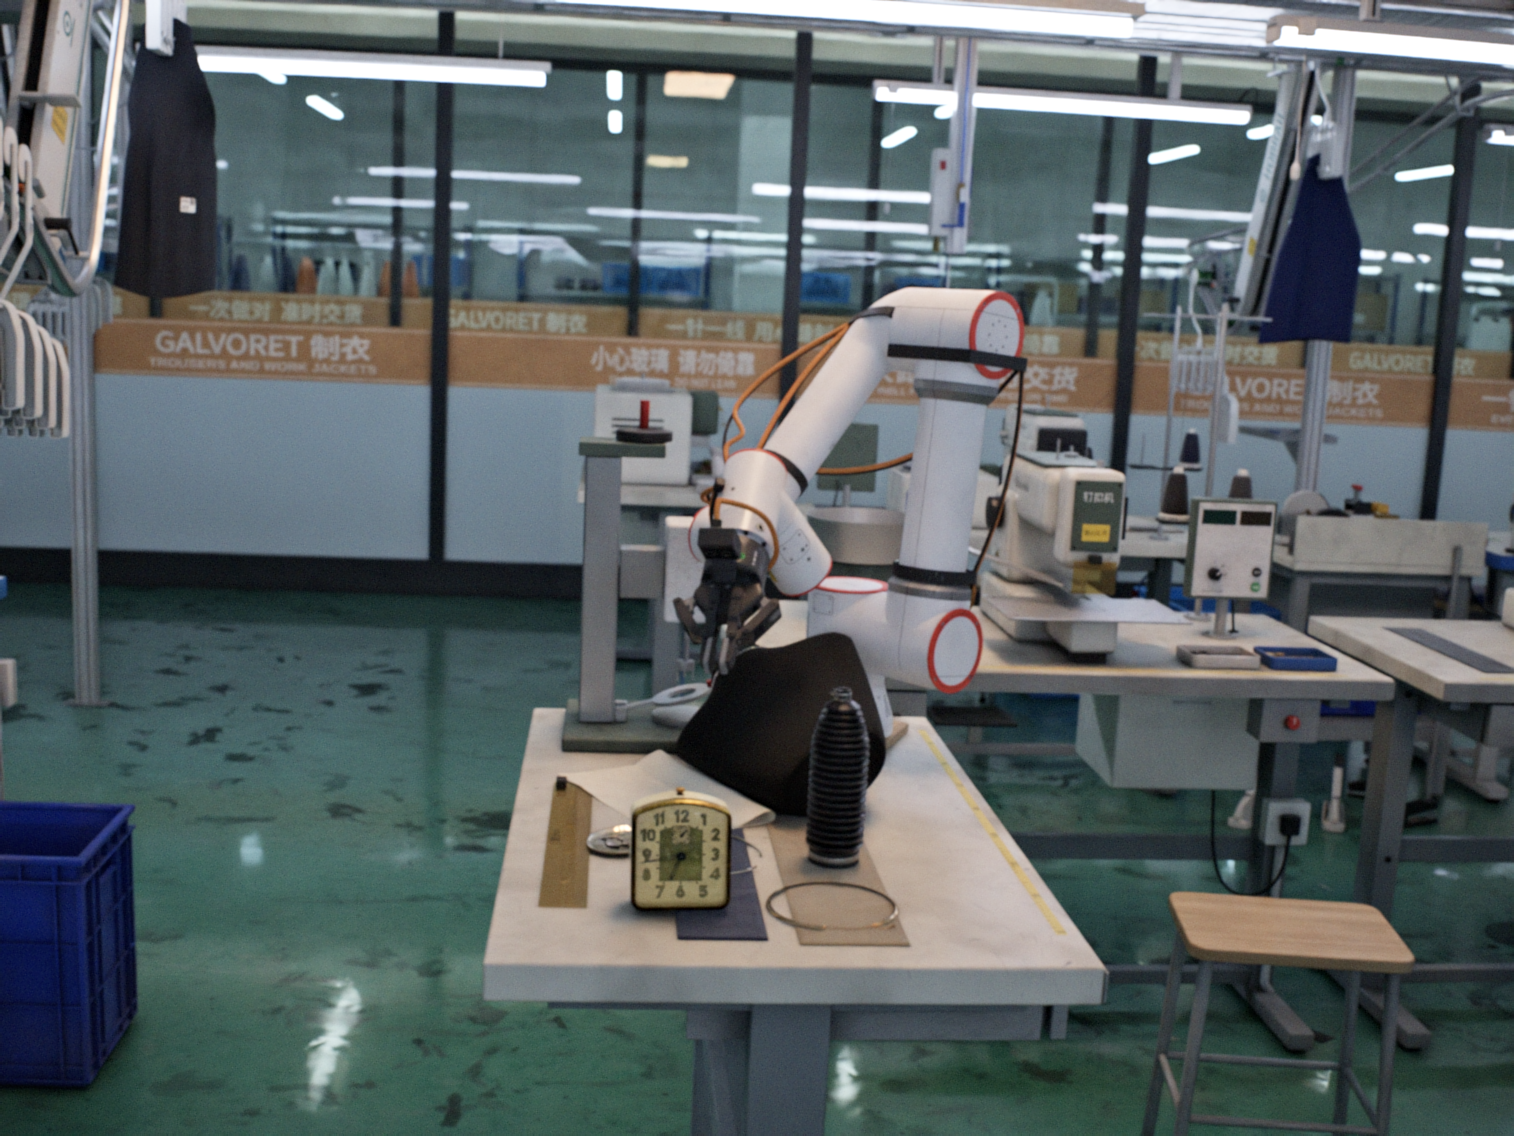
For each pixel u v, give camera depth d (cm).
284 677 559.6
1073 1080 291.1
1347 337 477.9
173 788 432.6
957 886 174.7
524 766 211.5
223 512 709.5
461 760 472.0
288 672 567.0
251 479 708.1
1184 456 451.3
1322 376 525.2
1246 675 285.5
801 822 193.5
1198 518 312.3
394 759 469.7
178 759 458.8
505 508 719.5
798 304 711.3
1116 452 734.5
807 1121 159.5
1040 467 304.5
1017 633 305.1
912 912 166.6
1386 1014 238.0
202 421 702.0
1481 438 751.2
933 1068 293.7
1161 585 477.6
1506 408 749.7
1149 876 399.8
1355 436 745.9
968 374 210.8
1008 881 176.9
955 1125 273.2
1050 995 154.4
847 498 467.3
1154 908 378.5
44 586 698.6
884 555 304.4
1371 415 744.8
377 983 318.3
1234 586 315.1
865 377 219.0
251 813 415.8
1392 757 317.8
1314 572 456.7
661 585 225.2
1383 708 320.7
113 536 707.3
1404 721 316.7
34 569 704.0
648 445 219.7
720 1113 204.5
